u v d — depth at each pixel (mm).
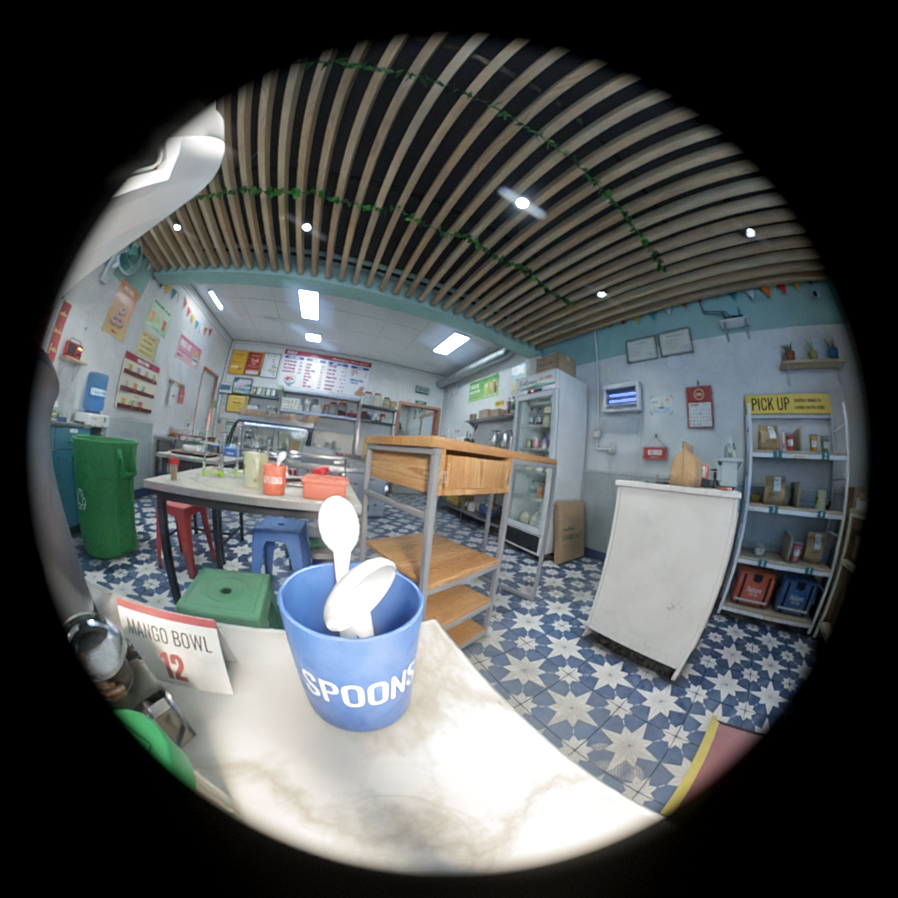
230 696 68
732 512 518
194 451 1192
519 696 654
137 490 1411
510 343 3124
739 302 876
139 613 51
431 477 777
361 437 5225
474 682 144
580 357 2672
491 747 80
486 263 1755
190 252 981
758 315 735
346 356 4969
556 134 558
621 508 1000
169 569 436
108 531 486
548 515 1474
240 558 1332
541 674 773
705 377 1345
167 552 440
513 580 1792
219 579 508
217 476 732
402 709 101
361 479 3207
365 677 83
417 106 457
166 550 439
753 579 660
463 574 905
